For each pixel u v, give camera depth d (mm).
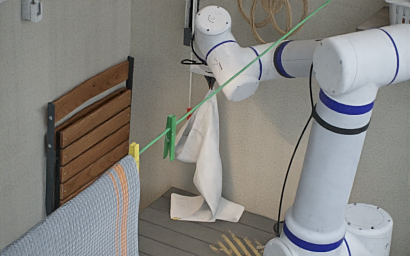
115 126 3699
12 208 3416
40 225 1479
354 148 2787
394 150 3414
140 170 3934
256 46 3236
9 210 3405
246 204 3761
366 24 3126
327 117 2744
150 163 3901
